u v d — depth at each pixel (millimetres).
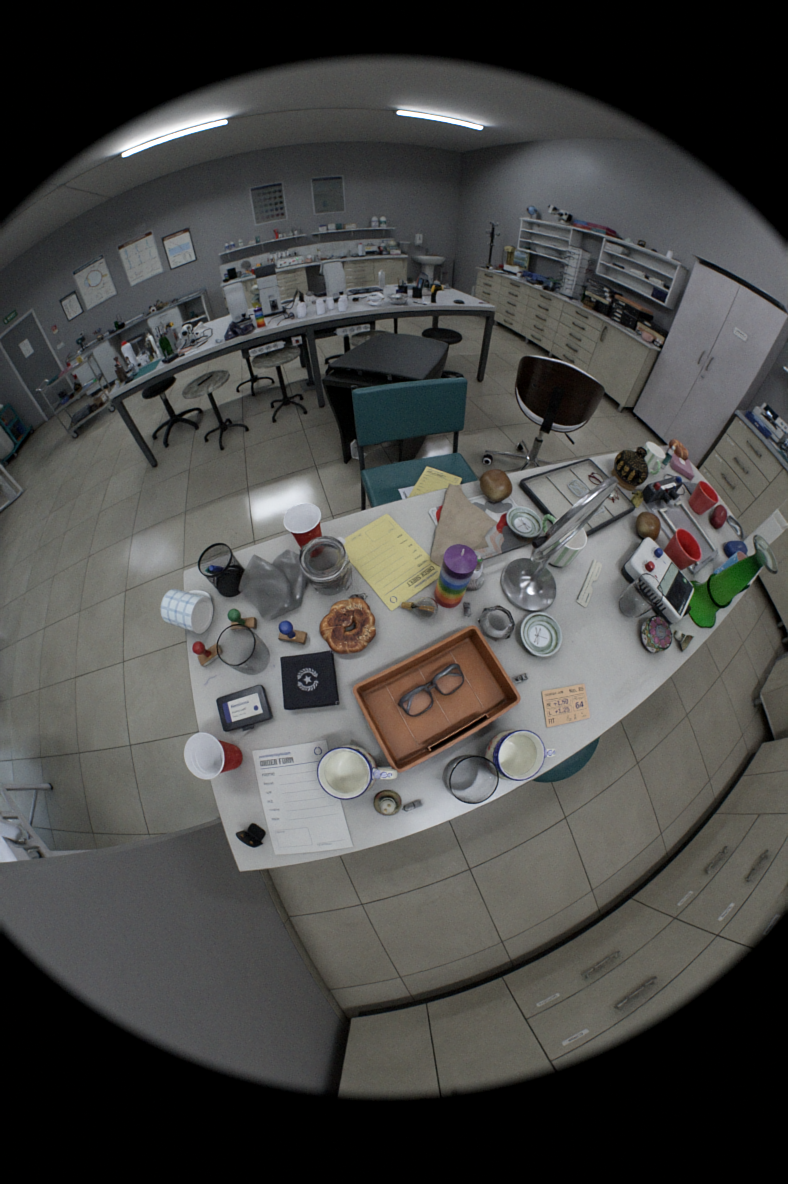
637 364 1949
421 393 1016
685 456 900
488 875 878
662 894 528
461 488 824
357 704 569
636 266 1564
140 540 1726
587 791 1017
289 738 535
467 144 1650
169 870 468
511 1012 324
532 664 595
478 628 637
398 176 2411
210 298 3472
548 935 670
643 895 598
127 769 1053
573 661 592
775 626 1268
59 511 1972
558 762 494
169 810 984
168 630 1425
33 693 1168
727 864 404
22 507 2113
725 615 612
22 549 1781
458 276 4271
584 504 384
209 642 627
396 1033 331
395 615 655
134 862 385
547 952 603
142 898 328
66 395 2257
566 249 1953
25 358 2257
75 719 1138
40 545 1782
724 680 1161
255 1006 285
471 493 817
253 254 3104
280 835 439
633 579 657
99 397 2643
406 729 542
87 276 1974
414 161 2162
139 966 175
